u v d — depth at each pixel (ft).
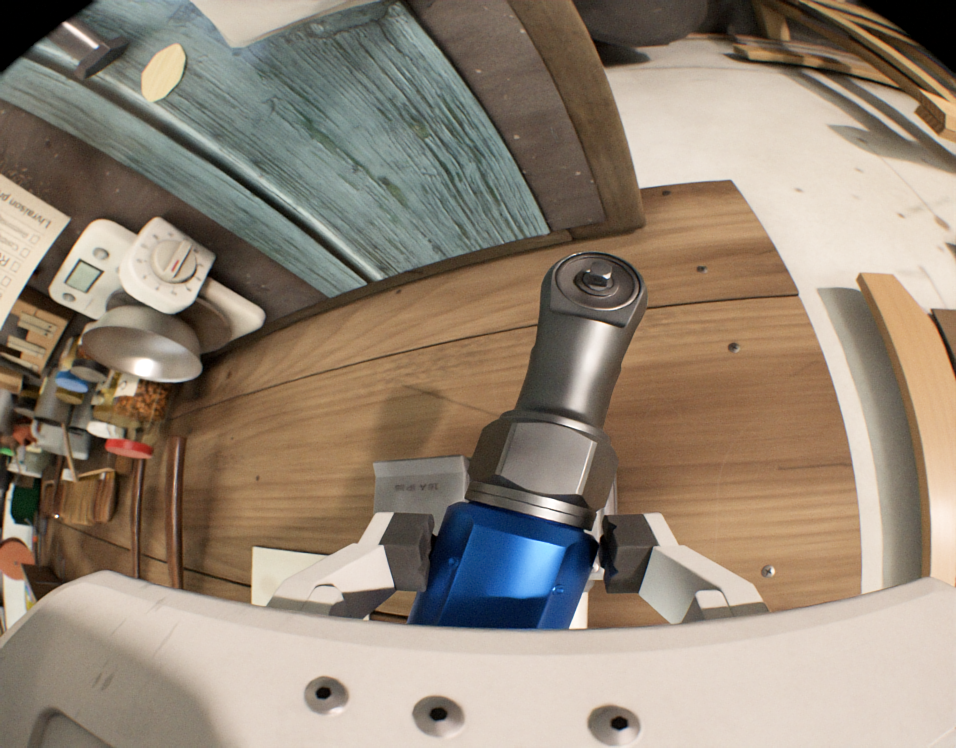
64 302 0.828
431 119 0.532
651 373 0.781
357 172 0.663
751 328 0.707
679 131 0.988
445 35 0.334
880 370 0.609
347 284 1.087
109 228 0.616
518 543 0.280
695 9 0.570
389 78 0.423
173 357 1.177
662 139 1.009
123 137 0.383
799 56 0.660
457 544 0.304
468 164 0.656
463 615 0.276
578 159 0.632
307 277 1.037
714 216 0.794
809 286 0.719
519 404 0.358
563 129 0.555
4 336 0.975
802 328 0.656
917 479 0.526
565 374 0.336
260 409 1.310
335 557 0.274
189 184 0.598
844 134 0.676
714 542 0.650
